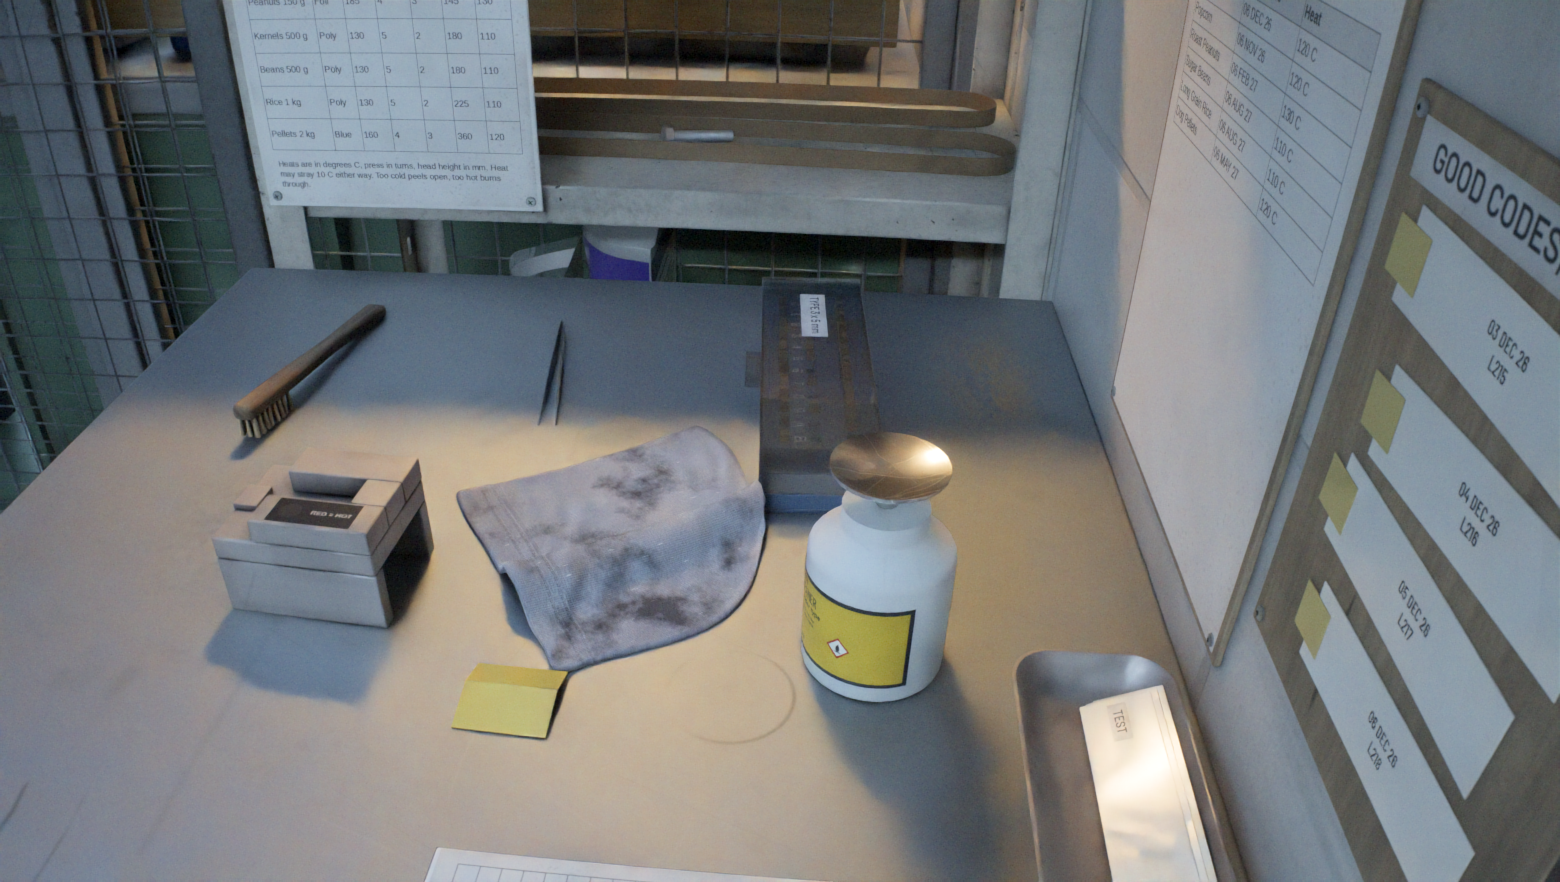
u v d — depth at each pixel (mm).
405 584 525
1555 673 228
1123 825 406
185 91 1161
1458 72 283
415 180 799
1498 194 258
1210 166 471
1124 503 598
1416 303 297
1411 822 282
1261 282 411
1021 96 966
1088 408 677
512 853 400
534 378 691
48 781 415
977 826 415
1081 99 737
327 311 764
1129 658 467
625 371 701
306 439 627
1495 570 254
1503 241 256
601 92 1012
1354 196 337
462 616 507
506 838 406
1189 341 492
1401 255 305
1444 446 280
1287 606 375
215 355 708
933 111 945
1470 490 267
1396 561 302
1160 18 561
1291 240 385
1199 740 452
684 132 881
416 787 424
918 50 2075
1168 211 528
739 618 511
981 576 540
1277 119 399
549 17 1150
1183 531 488
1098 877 394
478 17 733
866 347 683
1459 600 270
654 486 595
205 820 405
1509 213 254
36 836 392
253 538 478
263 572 489
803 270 1211
